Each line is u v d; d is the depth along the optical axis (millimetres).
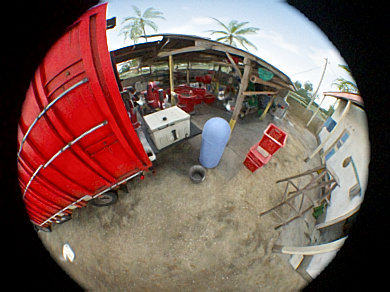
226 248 1038
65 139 333
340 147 1020
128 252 868
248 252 938
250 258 855
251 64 1031
